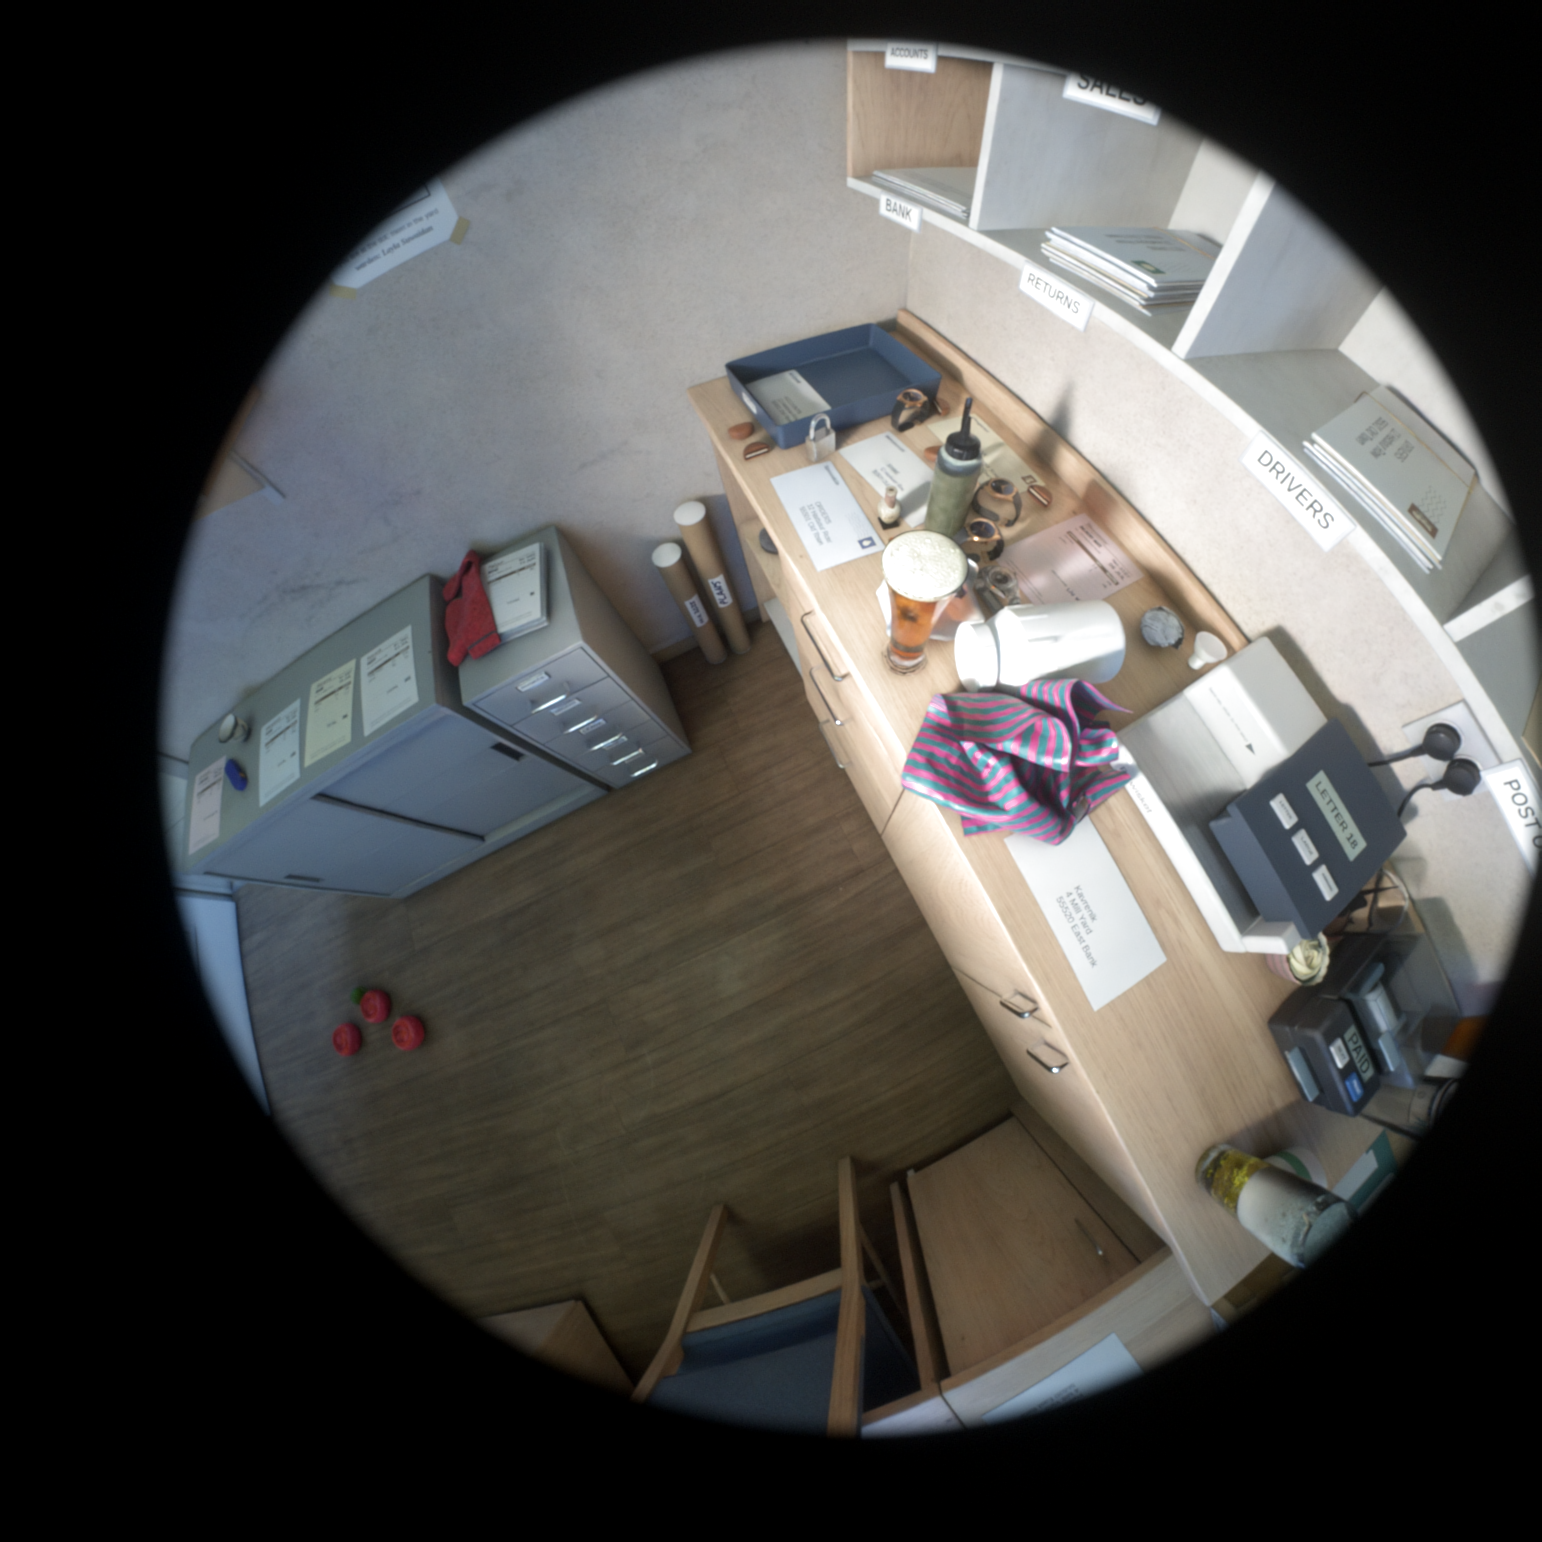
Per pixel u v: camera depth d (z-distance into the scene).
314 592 0.713
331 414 0.505
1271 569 0.498
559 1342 0.710
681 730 1.459
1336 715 0.486
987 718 0.478
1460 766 0.332
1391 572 0.191
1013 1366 0.393
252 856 0.725
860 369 0.836
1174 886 0.501
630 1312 0.881
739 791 1.439
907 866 1.077
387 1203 0.922
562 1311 0.798
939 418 0.783
